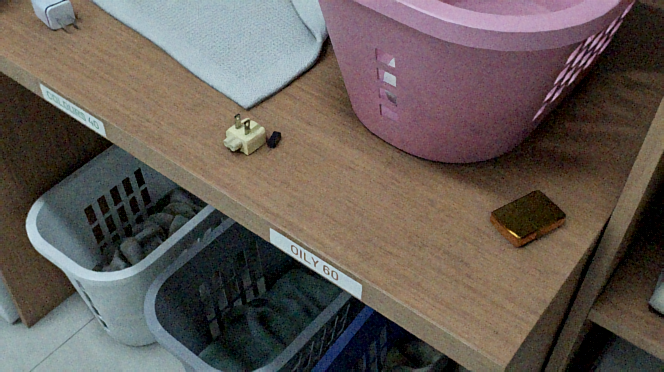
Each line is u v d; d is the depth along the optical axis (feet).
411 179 2.264
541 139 2.399
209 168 2.282
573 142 2.392
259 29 2.773
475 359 1.880
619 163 2.328
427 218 2.156
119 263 4.993
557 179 2.275
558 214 2.121
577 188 2.250
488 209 2.184
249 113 2.463
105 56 2.665
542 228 2.088
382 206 2.185
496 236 2.113
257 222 2.183
